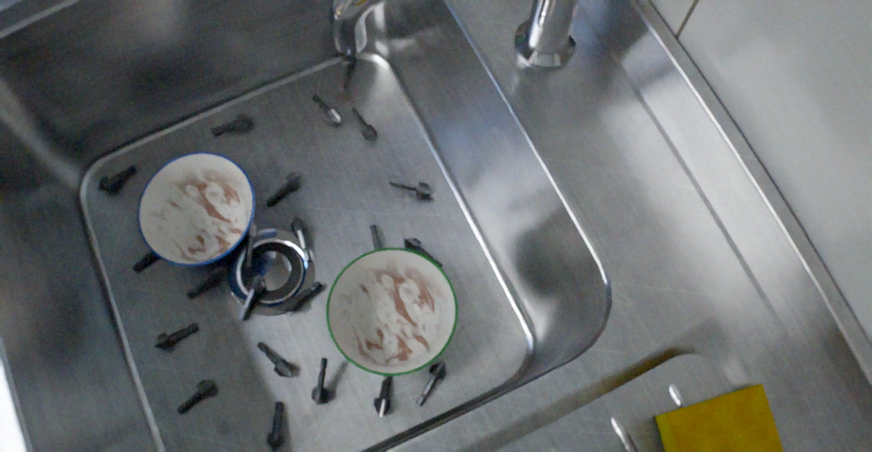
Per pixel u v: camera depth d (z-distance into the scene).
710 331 0.451
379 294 0.671
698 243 0.472
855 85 0.329
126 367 0.644
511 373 0.659
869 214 0.356
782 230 0.413
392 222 0.709
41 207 0.604
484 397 0.649
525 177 0.533
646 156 0.494
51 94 0.613
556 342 0.582
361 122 0.737
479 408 0.432
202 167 0.681
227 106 0.752
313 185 0.722
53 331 0.525
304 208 0.713
